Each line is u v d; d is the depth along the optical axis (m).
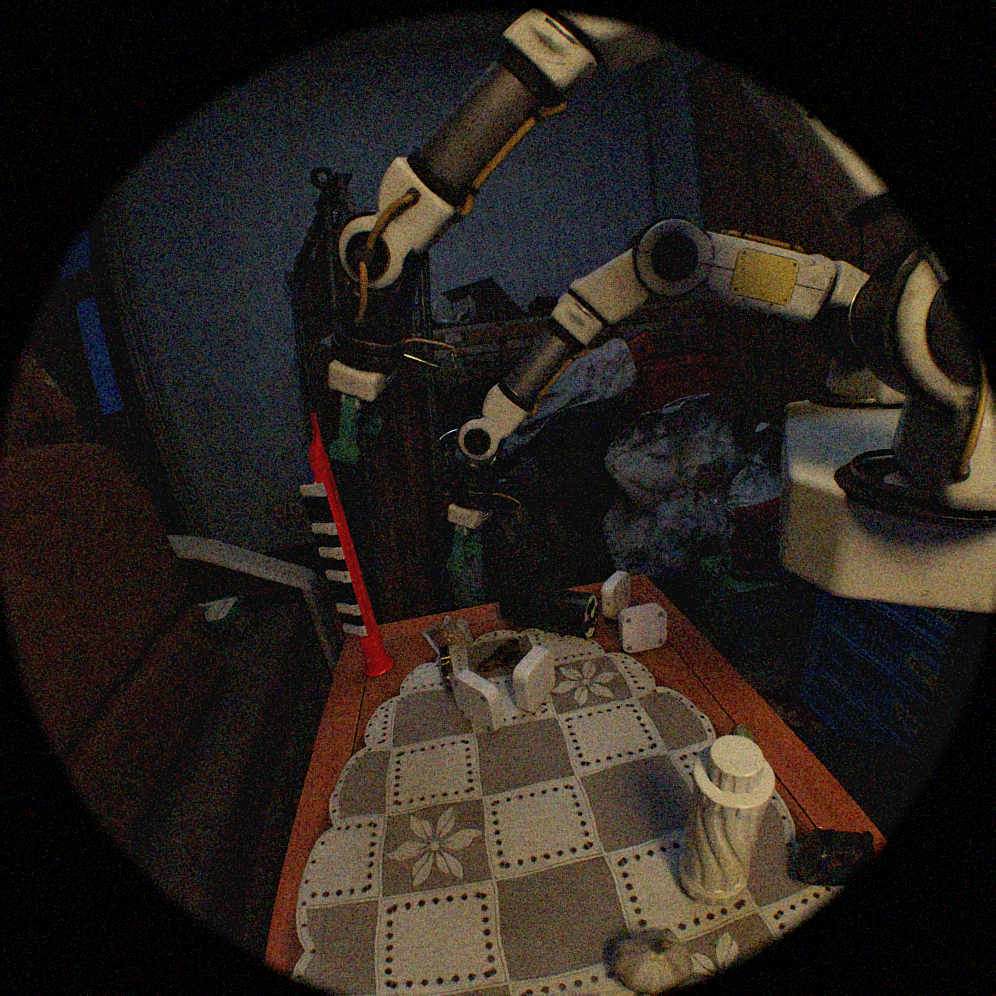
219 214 1.940
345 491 1.473
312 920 0.355
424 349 1.087
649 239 0.456
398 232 0.324
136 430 2.106
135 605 0.656
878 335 0.222
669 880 0.355
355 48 1.760
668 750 0.490
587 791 0.460
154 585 0.731
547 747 0.524
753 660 1.101
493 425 0.578
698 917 0.319
